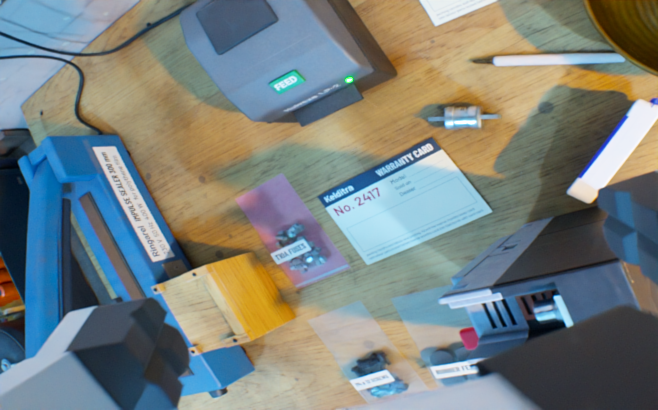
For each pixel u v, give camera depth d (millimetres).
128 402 73
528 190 503
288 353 641
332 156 602
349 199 591
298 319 632
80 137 698
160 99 725
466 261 534
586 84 474
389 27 565
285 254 609
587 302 244
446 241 543
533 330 289
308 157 617
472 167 529
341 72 487
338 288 604
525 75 501
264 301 612
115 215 668
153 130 733
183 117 706
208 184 689
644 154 452
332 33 473
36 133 872
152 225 695
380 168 573
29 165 684
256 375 667
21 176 967
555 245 335
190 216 706
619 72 460
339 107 530
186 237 712
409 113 558
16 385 61
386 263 575
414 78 554
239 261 627
